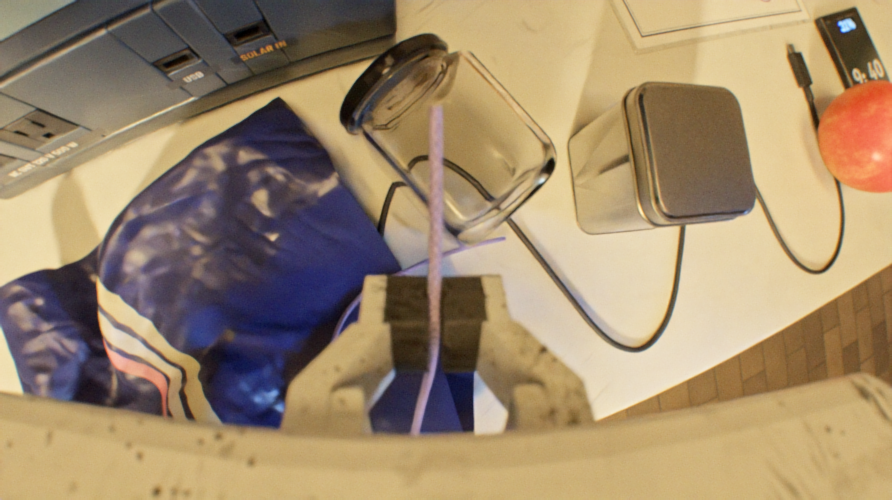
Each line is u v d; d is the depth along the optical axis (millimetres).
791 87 259
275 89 228
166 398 190
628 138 166
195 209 173
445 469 53
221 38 156
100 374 202
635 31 246
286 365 215
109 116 172
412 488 50
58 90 134
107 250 164
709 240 248
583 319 237
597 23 246
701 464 51
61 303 189
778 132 256
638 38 246
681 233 243
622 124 171
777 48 259
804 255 255
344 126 193
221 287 183
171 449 51
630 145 166
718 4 253
